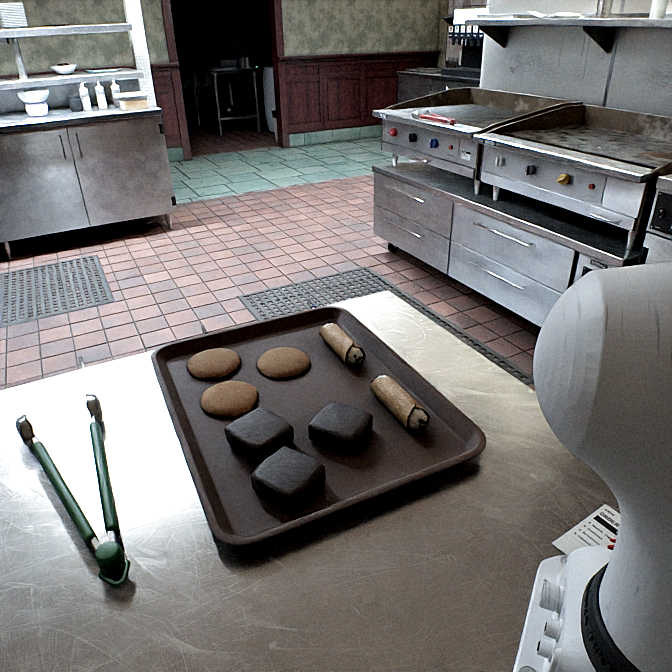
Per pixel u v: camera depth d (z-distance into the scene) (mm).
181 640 479
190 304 3064
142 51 4580
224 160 6383
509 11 3202
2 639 476
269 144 7198
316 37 6526
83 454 696
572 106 2740
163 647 473
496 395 796
